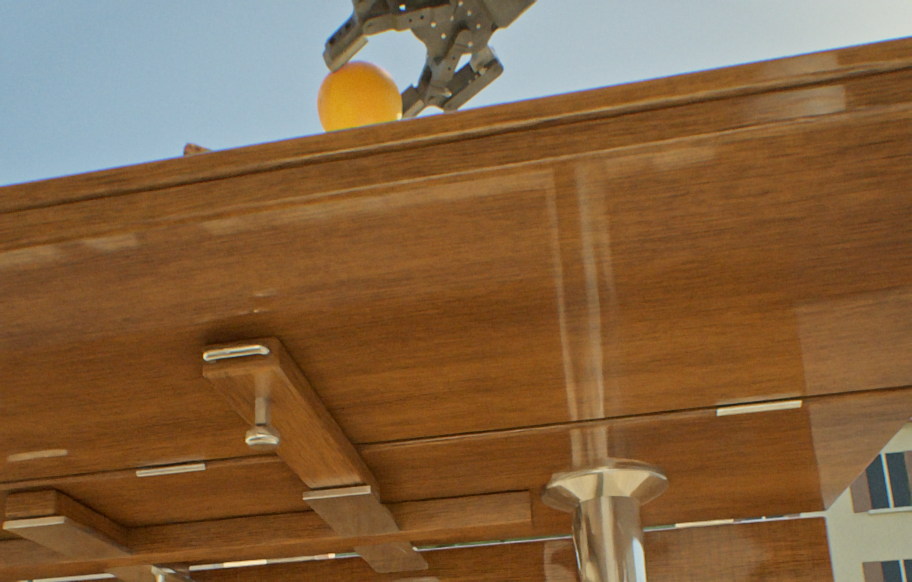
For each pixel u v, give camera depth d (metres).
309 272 0.536
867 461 0.918
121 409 0.722
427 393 0.718
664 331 0.632
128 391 0.689
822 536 1.095
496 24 0.667
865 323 0.634
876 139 0.442
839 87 0.430
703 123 0.439
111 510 0.969
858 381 0.734
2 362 0.632
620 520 0.918
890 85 0.426
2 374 0.651
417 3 0.655
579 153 0.447
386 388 0.705
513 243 0.516
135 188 0.492
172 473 0.866
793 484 0.982
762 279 0.569
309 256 0.520
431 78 0.714
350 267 0.533
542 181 0.462
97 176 0.495
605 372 0.695
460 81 0.740
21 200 0.502
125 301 0.559
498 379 0.698
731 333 0.640
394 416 0.762
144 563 1.053
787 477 0.958
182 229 0.489
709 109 0.440
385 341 0.628
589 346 0.650
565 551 1.146
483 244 0.516
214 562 1.206
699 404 0.767
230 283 0.544
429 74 0.727
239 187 0.478
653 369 0.693
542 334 0.628
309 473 0.808
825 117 0.429
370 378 0.686
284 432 0.713
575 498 0.937
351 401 0.727
